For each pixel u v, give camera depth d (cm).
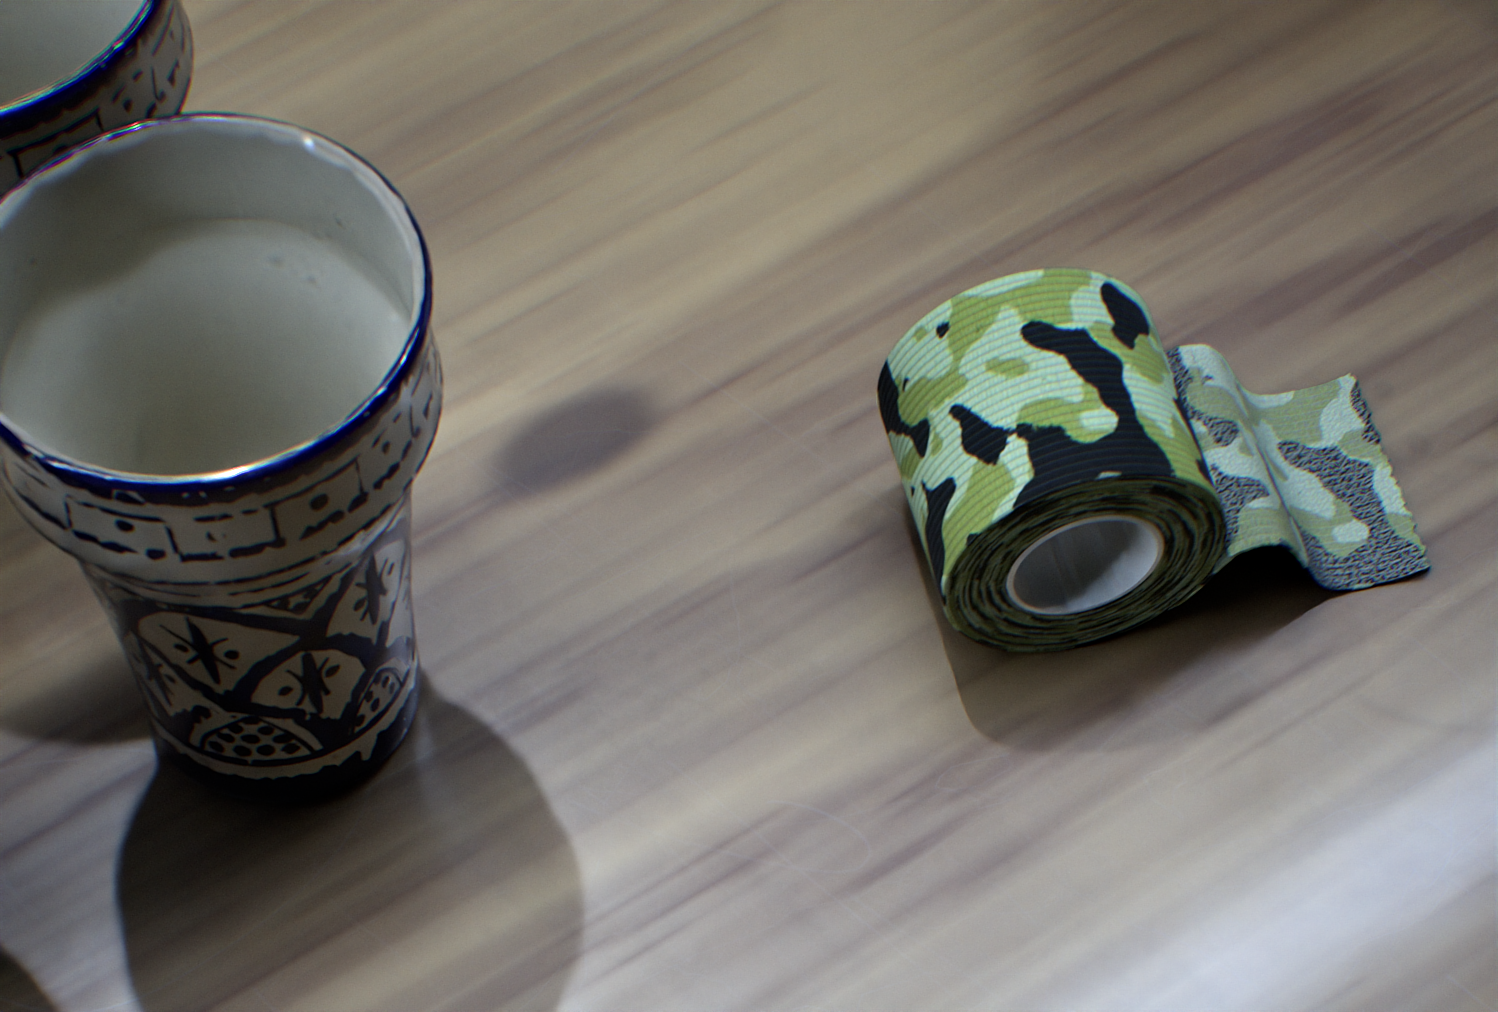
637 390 70.6
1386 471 69.0
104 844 65.7
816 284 71.9
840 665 67.3
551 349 71.2
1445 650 67.3
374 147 73.8
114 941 64.7
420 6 75.8
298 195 59.4
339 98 74.5
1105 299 65.0
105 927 64.8
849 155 73.5
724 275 72.0
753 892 64.9
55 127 59.4
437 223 72.8
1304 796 65.8
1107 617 66.7
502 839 65.6
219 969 64.4
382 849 65.5
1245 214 72.6
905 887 64.9
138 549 56.7
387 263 58.8
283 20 75.6
